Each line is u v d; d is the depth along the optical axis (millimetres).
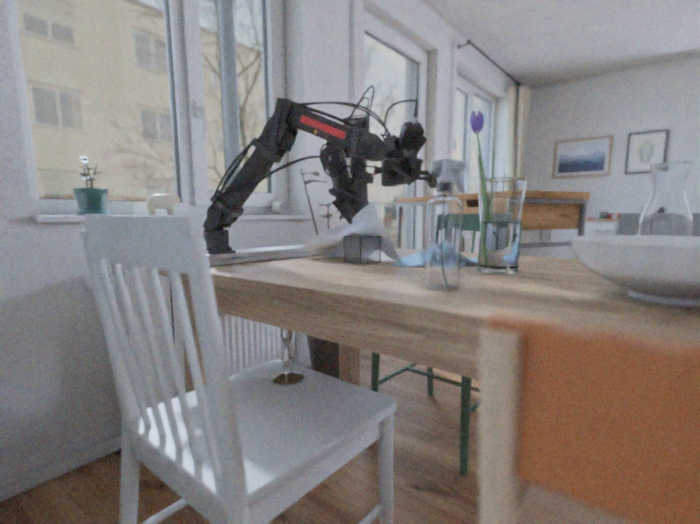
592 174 4694
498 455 313
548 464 303
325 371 2072
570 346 285
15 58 1308
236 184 1056
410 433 1605
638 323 517
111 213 1555
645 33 3553
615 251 596
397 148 950
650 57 4100
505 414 305
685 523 259
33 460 1319
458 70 3747
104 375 1458
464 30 3428
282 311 900
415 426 1657
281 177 2182
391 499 929
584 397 284
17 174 1225
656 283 584
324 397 927
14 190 1223
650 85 4313
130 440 830
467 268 1021
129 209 1604
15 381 1263
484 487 328
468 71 3775
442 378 1636
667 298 623
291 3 2097
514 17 3216
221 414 563
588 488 289
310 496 1254
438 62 3231
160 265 562
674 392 254
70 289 1354
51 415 1345
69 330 1362
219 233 1089
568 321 524
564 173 4869
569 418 291
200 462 690
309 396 932
